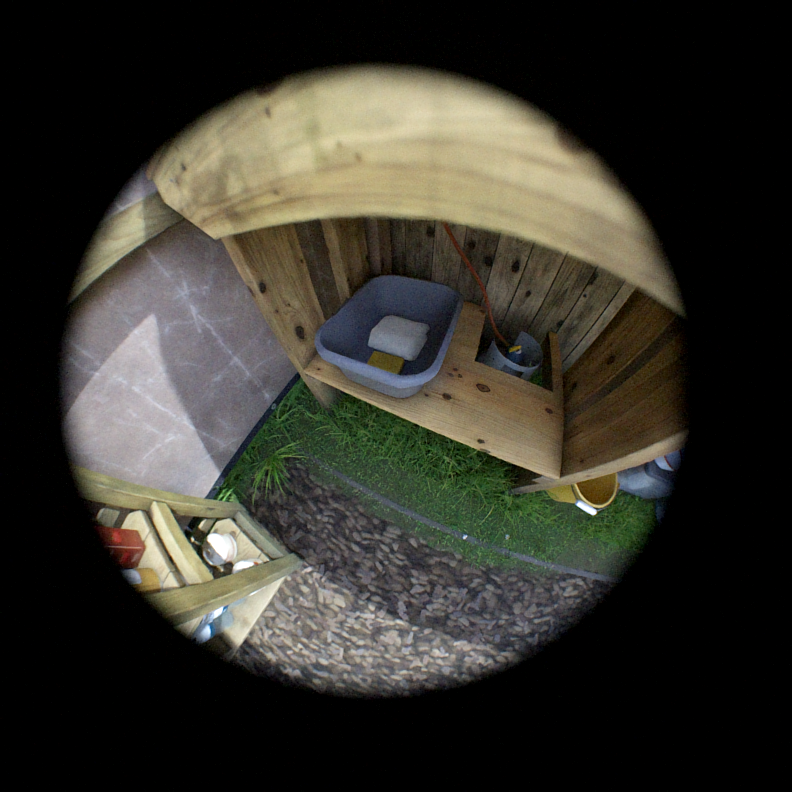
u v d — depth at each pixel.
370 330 0.619
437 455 0.687
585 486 0.477
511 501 0.511
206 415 0.478
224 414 0.538
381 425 0.771
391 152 0.072
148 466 0.328
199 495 0.496
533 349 0.565
